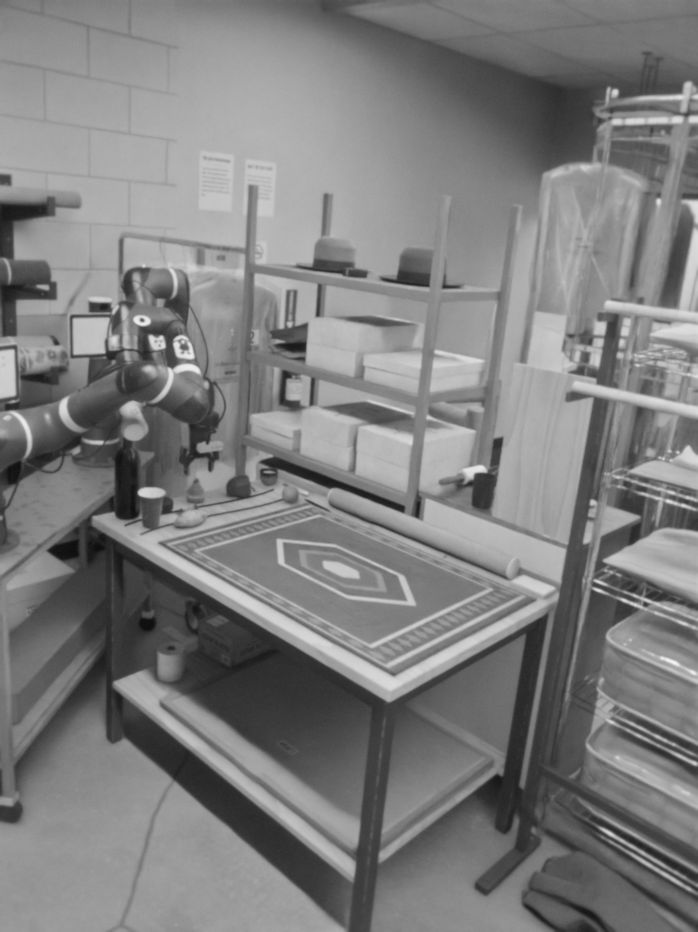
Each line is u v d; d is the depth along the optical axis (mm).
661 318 1777
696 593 2050
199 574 2177
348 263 2969
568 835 2479
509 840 2438
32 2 3262
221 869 2240
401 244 5254
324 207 3260
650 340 4590
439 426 2939
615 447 2111
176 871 2221
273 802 2166
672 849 2030
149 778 2568
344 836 2035
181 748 2722
